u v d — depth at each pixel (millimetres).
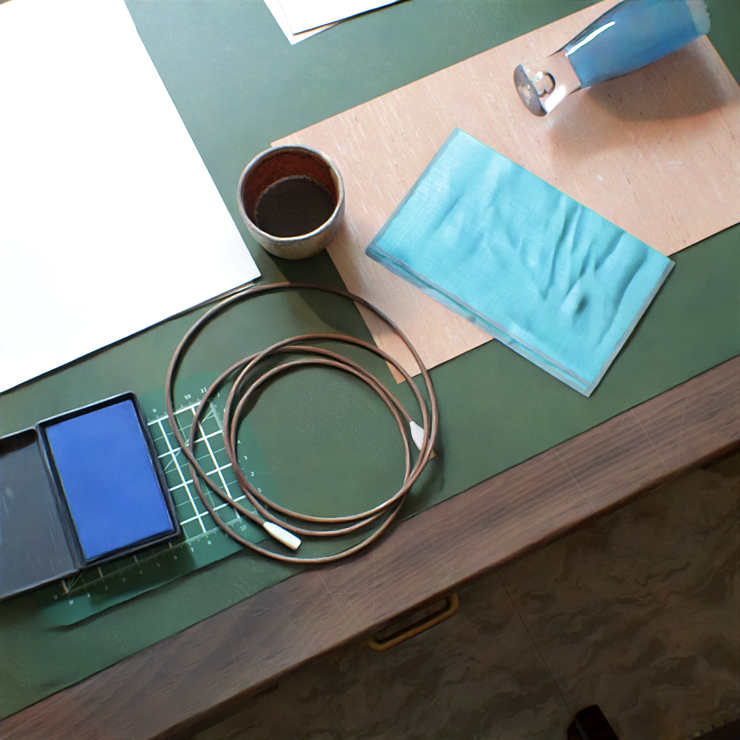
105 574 836
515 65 966
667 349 905
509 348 899
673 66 972
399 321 900
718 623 1617
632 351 903
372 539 851
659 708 1582
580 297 910
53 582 827
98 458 844
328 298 904
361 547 849
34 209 912
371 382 883
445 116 950
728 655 1605
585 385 893
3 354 878
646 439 885
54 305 890
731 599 1627
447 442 877
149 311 892
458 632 1597
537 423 884
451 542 857
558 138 949
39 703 813
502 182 934
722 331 911
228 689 822
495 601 1611
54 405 871
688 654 1603
